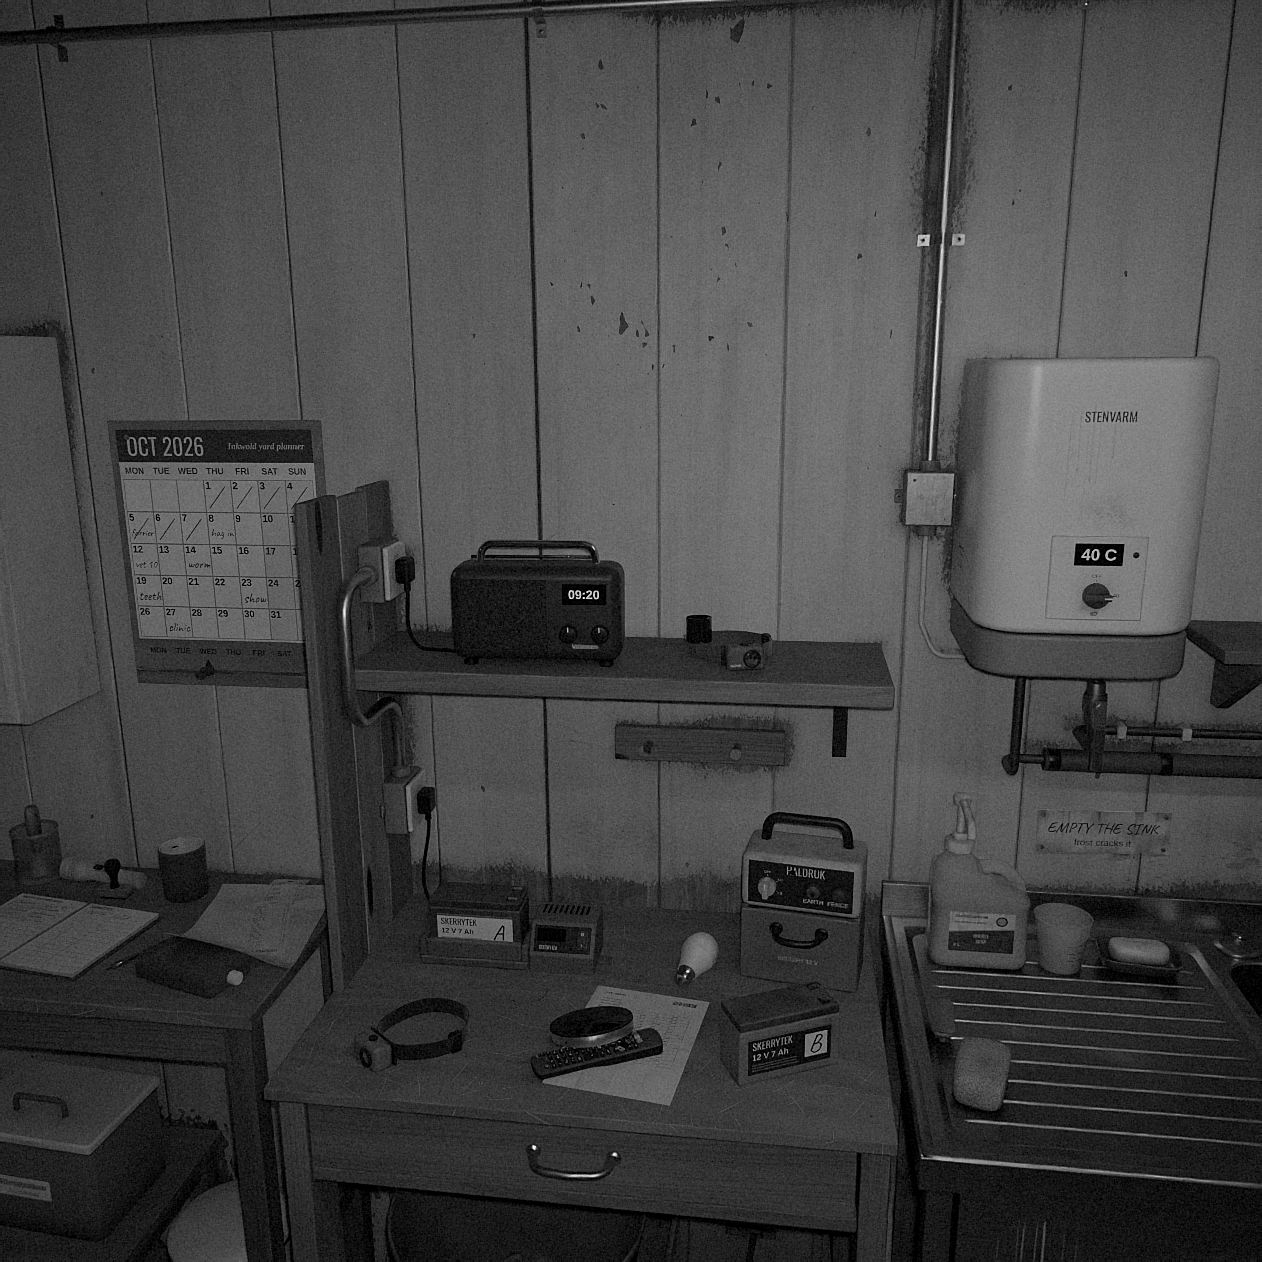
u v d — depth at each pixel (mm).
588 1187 1502
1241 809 1805
